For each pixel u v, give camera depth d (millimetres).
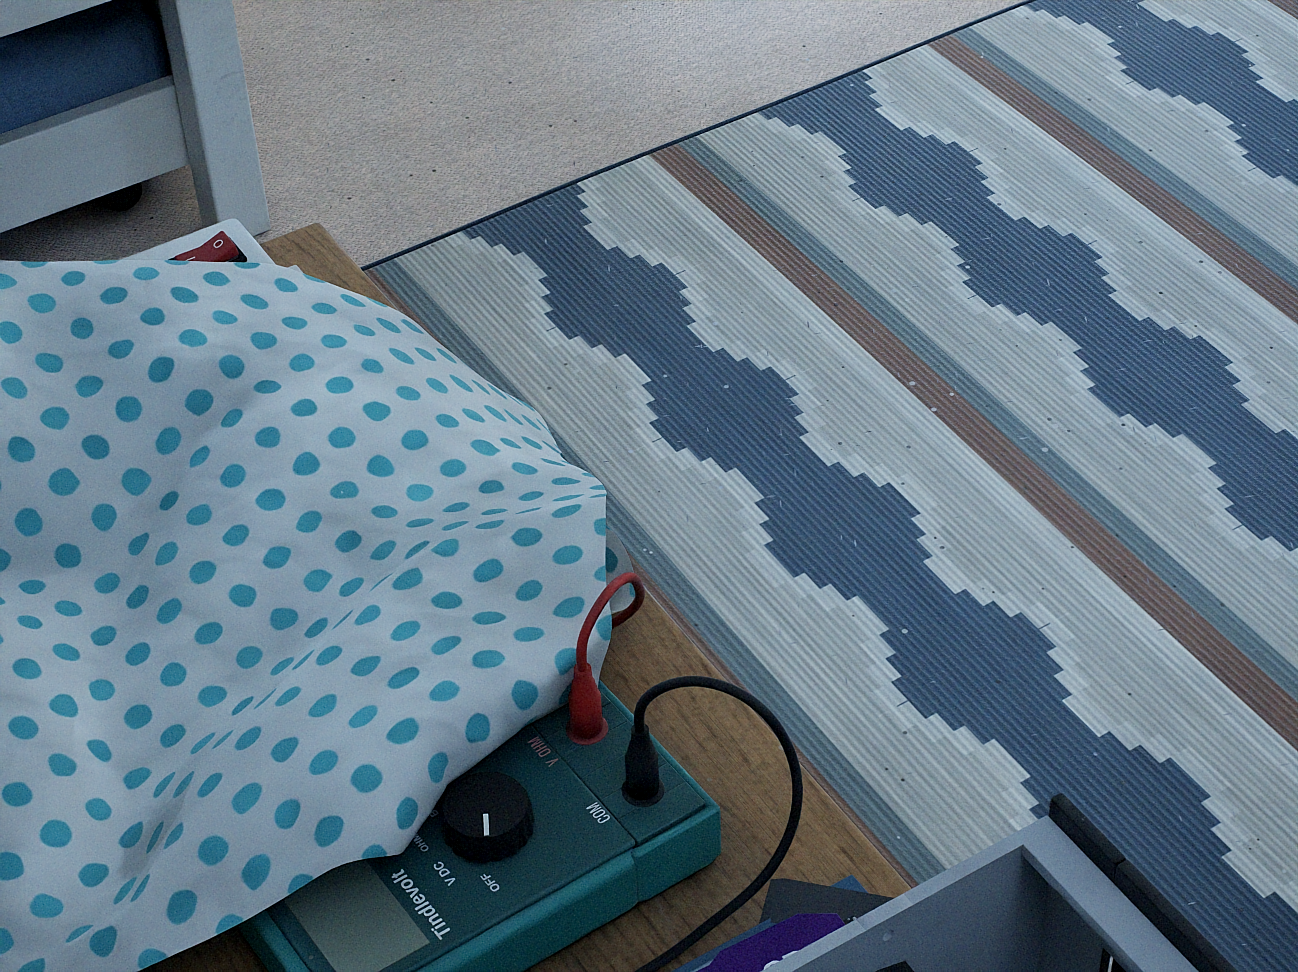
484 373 2294
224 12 2295
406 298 2380
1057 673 1995
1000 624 2037
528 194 2507
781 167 2518
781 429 2224
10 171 2344
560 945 810
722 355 2302
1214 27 2681
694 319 2343
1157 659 2002
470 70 2677
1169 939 578
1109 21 2697
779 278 2384
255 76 2682
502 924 789
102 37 2357
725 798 862
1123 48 2657
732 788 865
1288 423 2208
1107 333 2307
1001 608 2051
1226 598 2050
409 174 2539
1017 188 2478
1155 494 2145
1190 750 1931
